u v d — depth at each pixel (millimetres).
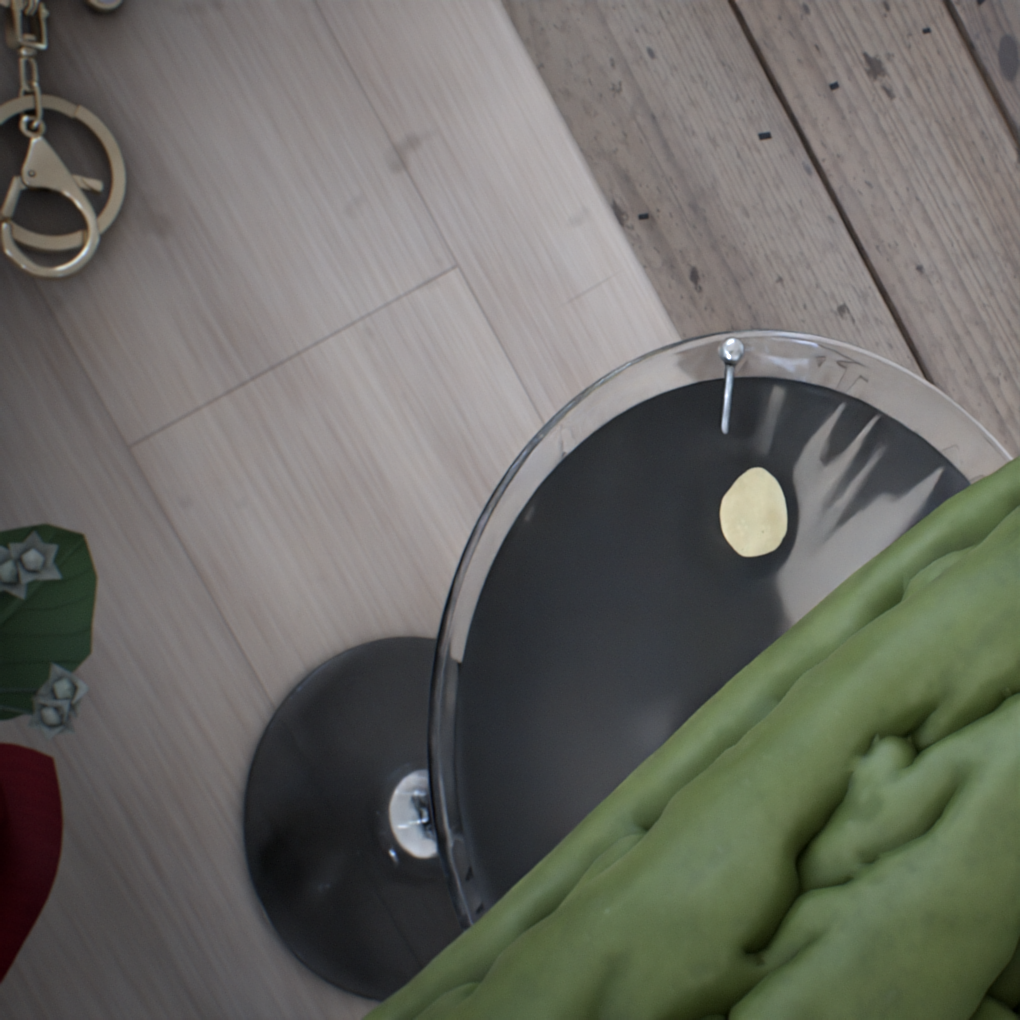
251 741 444
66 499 434
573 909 104
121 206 449
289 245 469
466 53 501
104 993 419
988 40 1566
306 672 453
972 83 1549
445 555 474
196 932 431
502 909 111
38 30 446
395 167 486
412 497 473
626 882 104
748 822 105
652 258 1381
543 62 1367
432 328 483
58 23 452
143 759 432
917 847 104
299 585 455
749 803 105
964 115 1540
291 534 457
